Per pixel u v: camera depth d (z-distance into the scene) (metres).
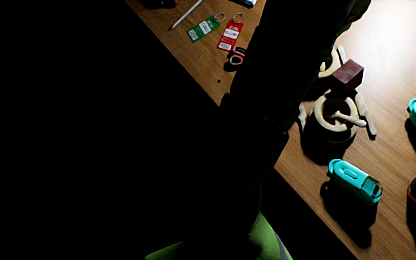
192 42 1.195
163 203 1.878
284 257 0.583
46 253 1.863
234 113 0.424
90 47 2.565
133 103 2.249
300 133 0.957
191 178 0.483
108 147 2.117
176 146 2.037
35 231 1.934
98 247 1.826
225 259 0.492
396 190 0.844
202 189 0.458
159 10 1.301
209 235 0.498
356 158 0.897
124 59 2.452
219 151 0.444
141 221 1.851
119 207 1.912
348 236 0.812
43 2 2.898
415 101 0.920
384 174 0.866
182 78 1.958
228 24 1.204
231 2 1.254
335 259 1.380
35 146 2.212
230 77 1.093
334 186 0.872
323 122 0.920
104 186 1.992
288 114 0.416
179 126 2.101
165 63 2.034
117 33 2.590
